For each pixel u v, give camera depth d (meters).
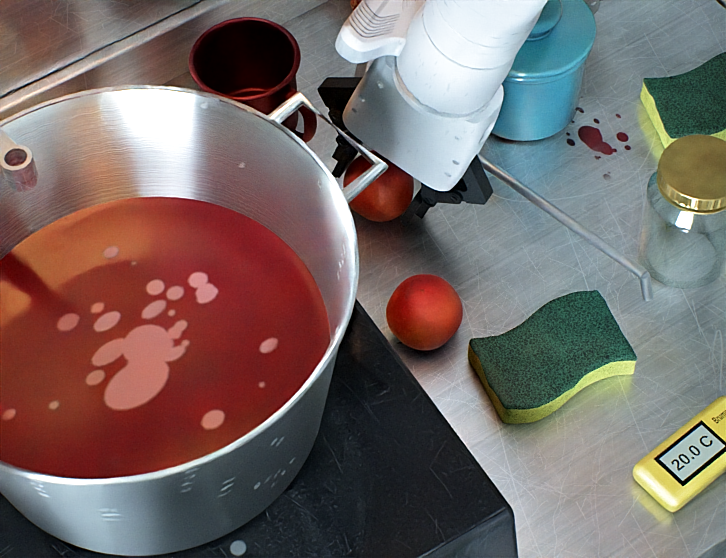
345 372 1.082
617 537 1.084
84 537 0.982
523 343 1.147
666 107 1.267
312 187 1.000
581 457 1.120
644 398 1.145
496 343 1.148
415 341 1.152
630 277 1.206
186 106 1.031
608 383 1.154
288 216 1.046
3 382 1.015
